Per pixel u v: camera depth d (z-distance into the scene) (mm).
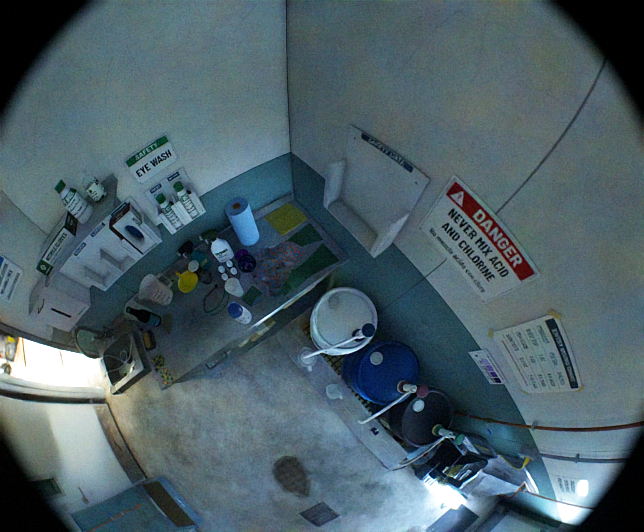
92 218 374
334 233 1153
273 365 1666
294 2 262
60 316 410
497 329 506
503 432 620
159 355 839
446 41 174
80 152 261
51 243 258
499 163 284
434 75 262
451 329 730
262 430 1414
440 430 809
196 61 341
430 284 717
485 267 458
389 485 1193
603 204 98
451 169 400
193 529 660
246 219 959
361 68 376
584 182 124
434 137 381
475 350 646
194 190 766
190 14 167
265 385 1588
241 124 681
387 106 419
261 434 1396
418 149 442
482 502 875
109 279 657
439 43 189
